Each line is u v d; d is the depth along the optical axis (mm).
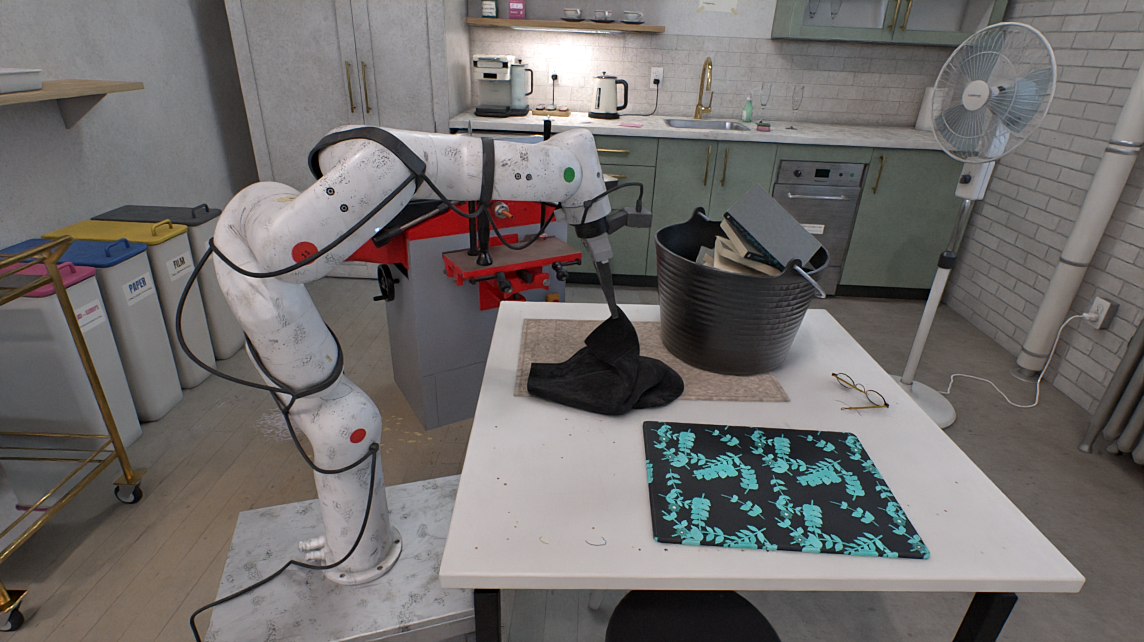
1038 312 2569
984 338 3029
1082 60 2549
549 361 1151
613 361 1029
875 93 3455
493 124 2997
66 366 1753
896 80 3421
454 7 3005
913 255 3265
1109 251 2374
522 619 1470
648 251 3297
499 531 759
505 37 3380
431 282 1921
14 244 2033
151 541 1643
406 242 1856
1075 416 2403
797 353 1231
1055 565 745
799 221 3208
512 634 1432
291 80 2949
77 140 2263
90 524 1689
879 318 3203
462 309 2023
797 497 832
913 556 743
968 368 2734
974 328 3135
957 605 1558
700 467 882
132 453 1970
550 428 962
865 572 723
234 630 828
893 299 3455
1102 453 2185
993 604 795
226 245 677
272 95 2983
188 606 1465
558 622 1466
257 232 600
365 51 2874
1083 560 1715
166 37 2707
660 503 810
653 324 1319
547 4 3311
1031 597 1590
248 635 822
